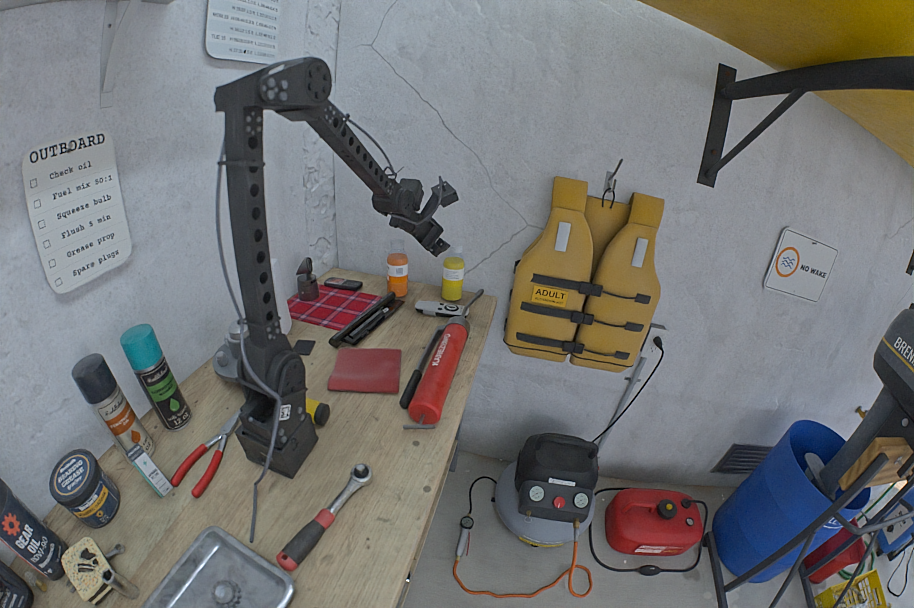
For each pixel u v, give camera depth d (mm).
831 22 176
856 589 514
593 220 873
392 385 641
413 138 914
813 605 571
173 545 287
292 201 848
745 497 954
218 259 632
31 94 141
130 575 218
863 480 428
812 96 544
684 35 605
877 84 172
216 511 356
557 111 797
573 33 684
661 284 946
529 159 876
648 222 805
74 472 242
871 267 675
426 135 903
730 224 805
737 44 405
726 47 581
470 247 1038
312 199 941
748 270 846
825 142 589
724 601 749
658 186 820
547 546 1011
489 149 886
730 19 325
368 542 375
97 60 227
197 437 458
